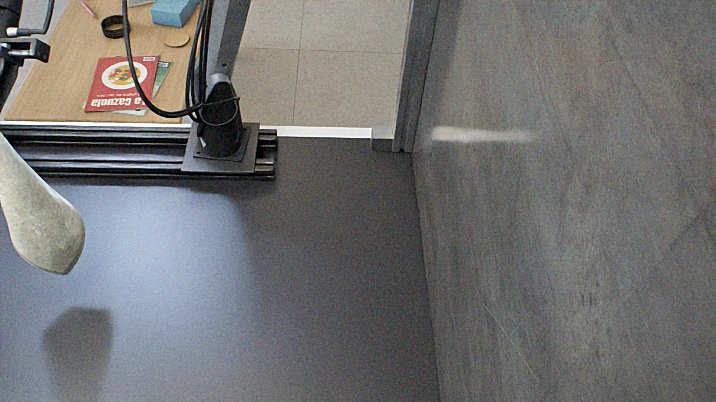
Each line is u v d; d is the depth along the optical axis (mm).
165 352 830
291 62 2737
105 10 2152
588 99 361
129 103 1815
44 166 1004
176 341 841
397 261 952
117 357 821
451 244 750
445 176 795
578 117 375
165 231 966
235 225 981
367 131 1149
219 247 951
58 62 1944
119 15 2075
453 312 732
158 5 2084
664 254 276
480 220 612
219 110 926
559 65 407
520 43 491
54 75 1900
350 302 898
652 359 284
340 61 2761
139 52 1999
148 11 2160
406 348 854
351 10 3046
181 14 2073
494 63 568
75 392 785
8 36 644
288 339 853
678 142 266
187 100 809
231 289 902
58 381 793
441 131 827
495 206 558
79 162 1021
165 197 1012
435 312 850
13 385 786
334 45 2841
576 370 371
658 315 280
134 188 1021
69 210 802
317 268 935
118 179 1033
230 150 1020
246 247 954
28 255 796
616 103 325
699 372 247
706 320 244
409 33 900
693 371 251
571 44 387
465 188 680
